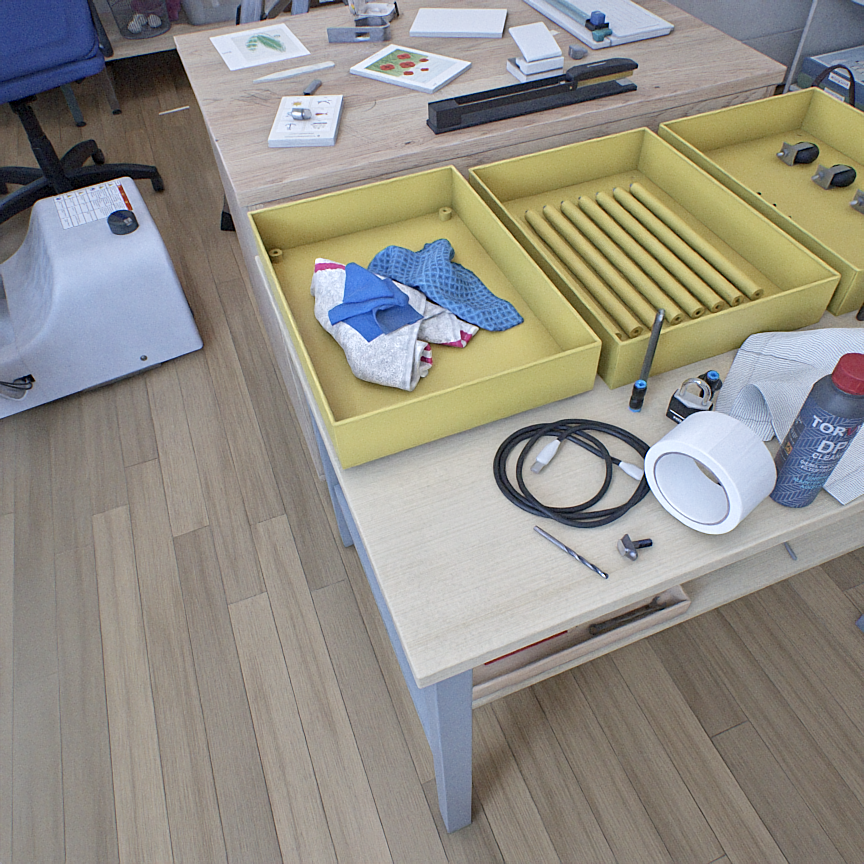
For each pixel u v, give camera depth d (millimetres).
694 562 665
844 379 585
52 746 1277
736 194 986
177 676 1355
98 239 1712
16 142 2860
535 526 692
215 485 1659
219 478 1672
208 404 1836
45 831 1185
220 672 1357
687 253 955
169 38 2977
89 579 1504
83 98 3117
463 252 984
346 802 1198
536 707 1291
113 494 1652
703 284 908
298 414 1512
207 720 1298
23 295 1824
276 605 1447
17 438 1781
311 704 1310
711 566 675
